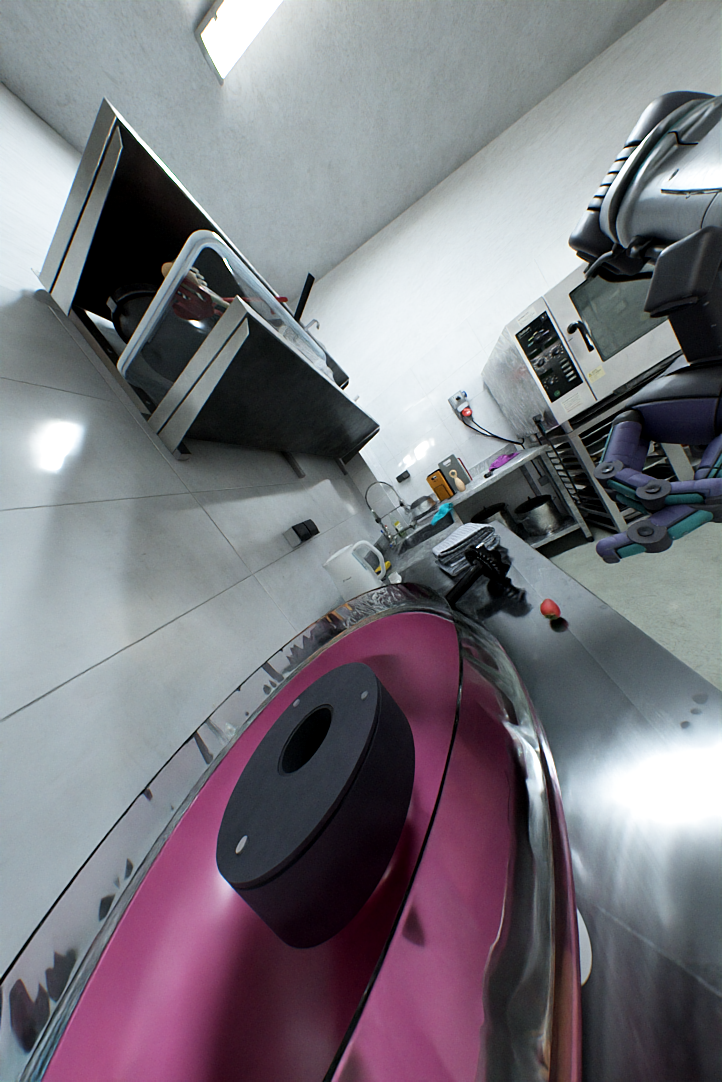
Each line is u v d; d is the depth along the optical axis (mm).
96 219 522
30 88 950
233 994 123
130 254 618
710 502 90
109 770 336
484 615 427
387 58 1218
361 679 177
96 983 115
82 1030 105
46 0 828
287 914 102
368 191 1716
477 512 2447
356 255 2092
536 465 2216
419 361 2200
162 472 634
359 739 130
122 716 370
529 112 1653
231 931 144
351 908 105
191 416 601
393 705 165
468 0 1155
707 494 90
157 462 637
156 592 487
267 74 1127
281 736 174
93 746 335
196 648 494
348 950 119
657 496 100
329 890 103
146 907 142
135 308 583
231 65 1033
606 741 198
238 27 959
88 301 647
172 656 456
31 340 538
